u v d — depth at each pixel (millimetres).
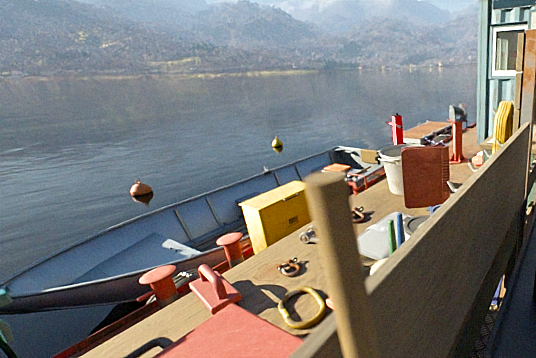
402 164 1087
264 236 2199
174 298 1782
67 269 2600
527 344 620
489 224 740
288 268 823
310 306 687
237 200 4104
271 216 2208
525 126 1085
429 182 1122
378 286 317
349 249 184
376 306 318
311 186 168
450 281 526
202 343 411
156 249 2975
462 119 4321
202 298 671
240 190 4213
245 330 428
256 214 2151
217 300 662
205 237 3698
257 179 4441
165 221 3430
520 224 1355
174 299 1782
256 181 4424
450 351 575
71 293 2179
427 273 430
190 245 3484
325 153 5576
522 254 849
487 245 748
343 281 187
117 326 1726
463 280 597
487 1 4492
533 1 4222
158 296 1730
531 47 1111
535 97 1198
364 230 1005
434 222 441
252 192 4350
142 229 3228
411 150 1074
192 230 3645
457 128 4292
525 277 815
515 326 664
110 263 2807
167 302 1756
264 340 411
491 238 779
